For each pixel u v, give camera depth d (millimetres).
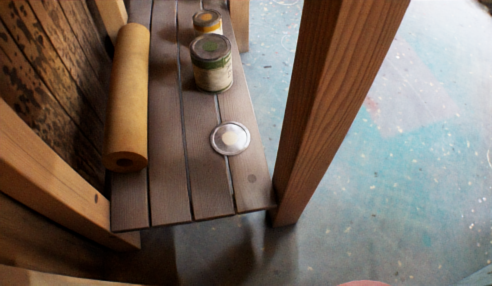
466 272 726
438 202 858
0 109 294
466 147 978
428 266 745
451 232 800
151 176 657
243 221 825
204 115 756
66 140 663
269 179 662
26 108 501
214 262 757
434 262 750
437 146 978
